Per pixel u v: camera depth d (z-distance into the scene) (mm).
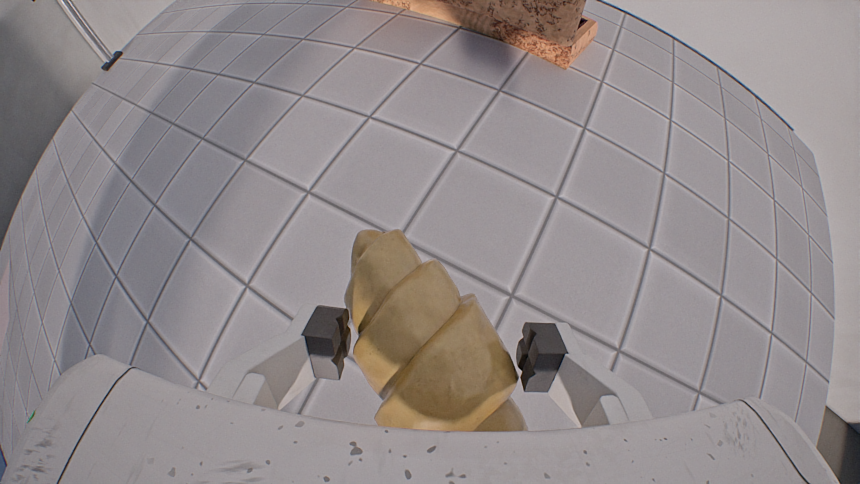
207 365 180
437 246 211
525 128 244
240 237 210
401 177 226
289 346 74
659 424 53
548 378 89
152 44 335
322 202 219
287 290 199
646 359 190
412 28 290
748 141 265
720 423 50
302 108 250
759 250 219
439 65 267
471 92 256
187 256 204
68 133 277
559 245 213
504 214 219
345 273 204
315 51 278
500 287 203
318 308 90
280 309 195
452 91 256
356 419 176
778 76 272
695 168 242
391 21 295
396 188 223
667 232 219
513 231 215
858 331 458
